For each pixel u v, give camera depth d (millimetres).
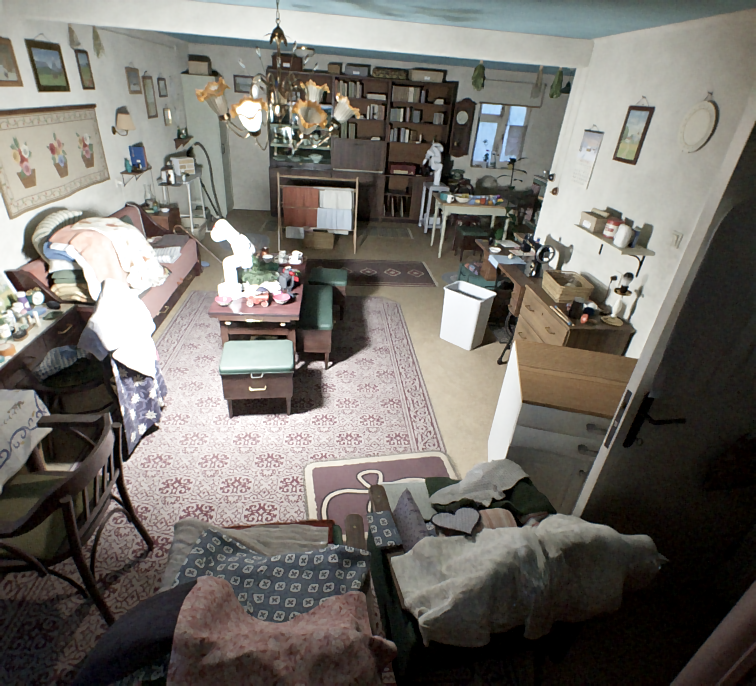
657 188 2591
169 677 933
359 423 3022
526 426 2097
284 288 3379
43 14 2923
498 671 1769
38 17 2931
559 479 2199
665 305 1304
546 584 1179
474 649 1425
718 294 1207
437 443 2902
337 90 7056
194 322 4103
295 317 3055
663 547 1949
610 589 1264
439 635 1168
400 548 1557
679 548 1979
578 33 3021
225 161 7106
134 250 3280
